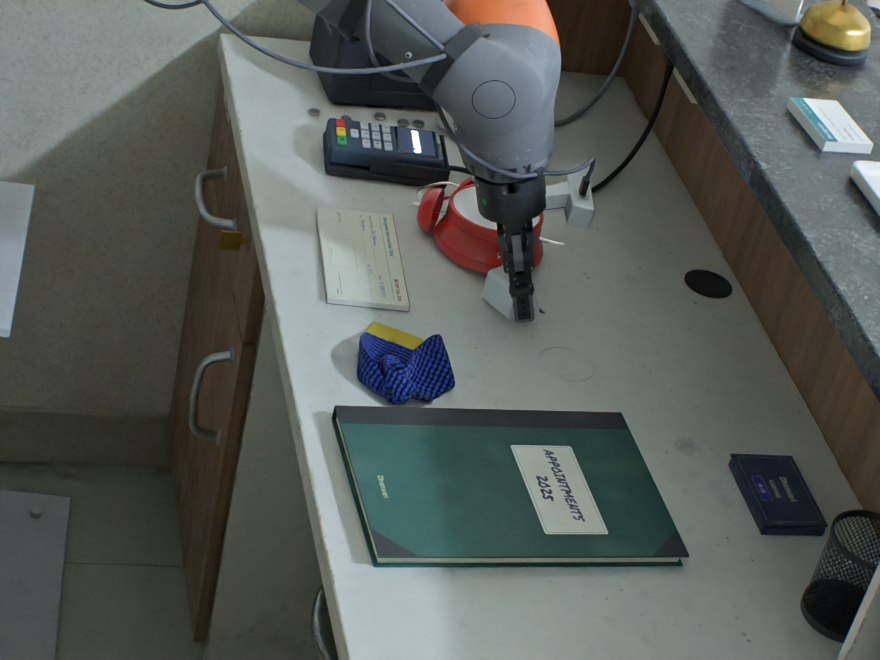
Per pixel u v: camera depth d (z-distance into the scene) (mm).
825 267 1666
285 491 2413
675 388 2046
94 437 2904
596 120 2547
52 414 2864
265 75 2461
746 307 2219
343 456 1826
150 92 2594
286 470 2393
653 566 1785
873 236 1734
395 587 1688
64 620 2640
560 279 2185
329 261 2101
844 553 1704
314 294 2055
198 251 2679
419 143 2306
